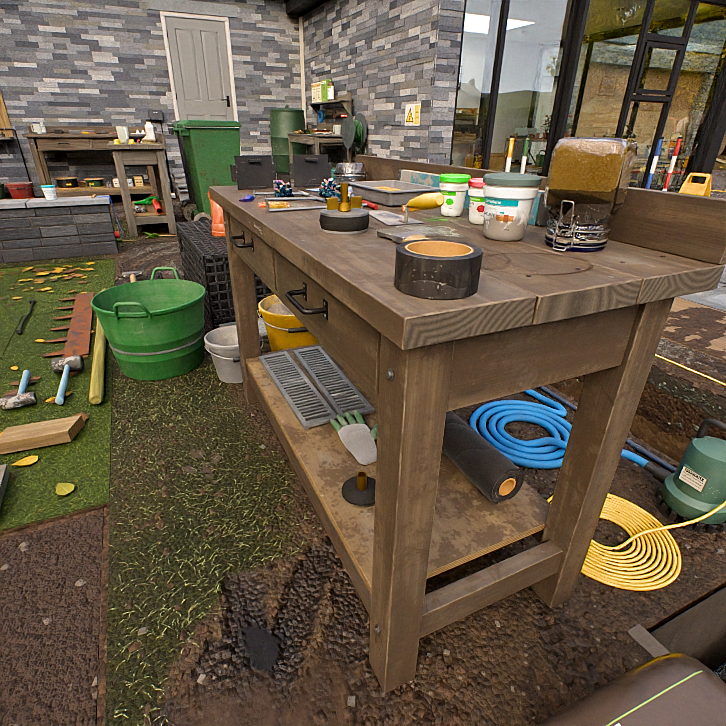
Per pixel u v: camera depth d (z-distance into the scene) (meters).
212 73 6.897
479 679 0.913
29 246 3.642
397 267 0.552
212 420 1.711
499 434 1.610
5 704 0.880
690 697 0.675
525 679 0.910
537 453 1.531
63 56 6.103
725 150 14.318
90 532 1.256
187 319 1.918
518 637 0.989
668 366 2.128
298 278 0.916
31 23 5.843
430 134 4.609
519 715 0.857
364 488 1.070
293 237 0.827
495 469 1.039
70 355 2.150
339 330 0.761
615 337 0.732
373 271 0.635
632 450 1.563
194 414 1.745
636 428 2.269
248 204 1.176
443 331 0.512
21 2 5.725
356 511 1.043
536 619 1.026
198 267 2.504
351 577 0.979
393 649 0.829
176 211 5.910
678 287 0.662
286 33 7.062
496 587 0.916
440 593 0.882
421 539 0.723
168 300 2.210
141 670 0.922
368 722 0.839
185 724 0.839
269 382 1.566
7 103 6.065
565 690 0.896
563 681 0.911
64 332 2.432
